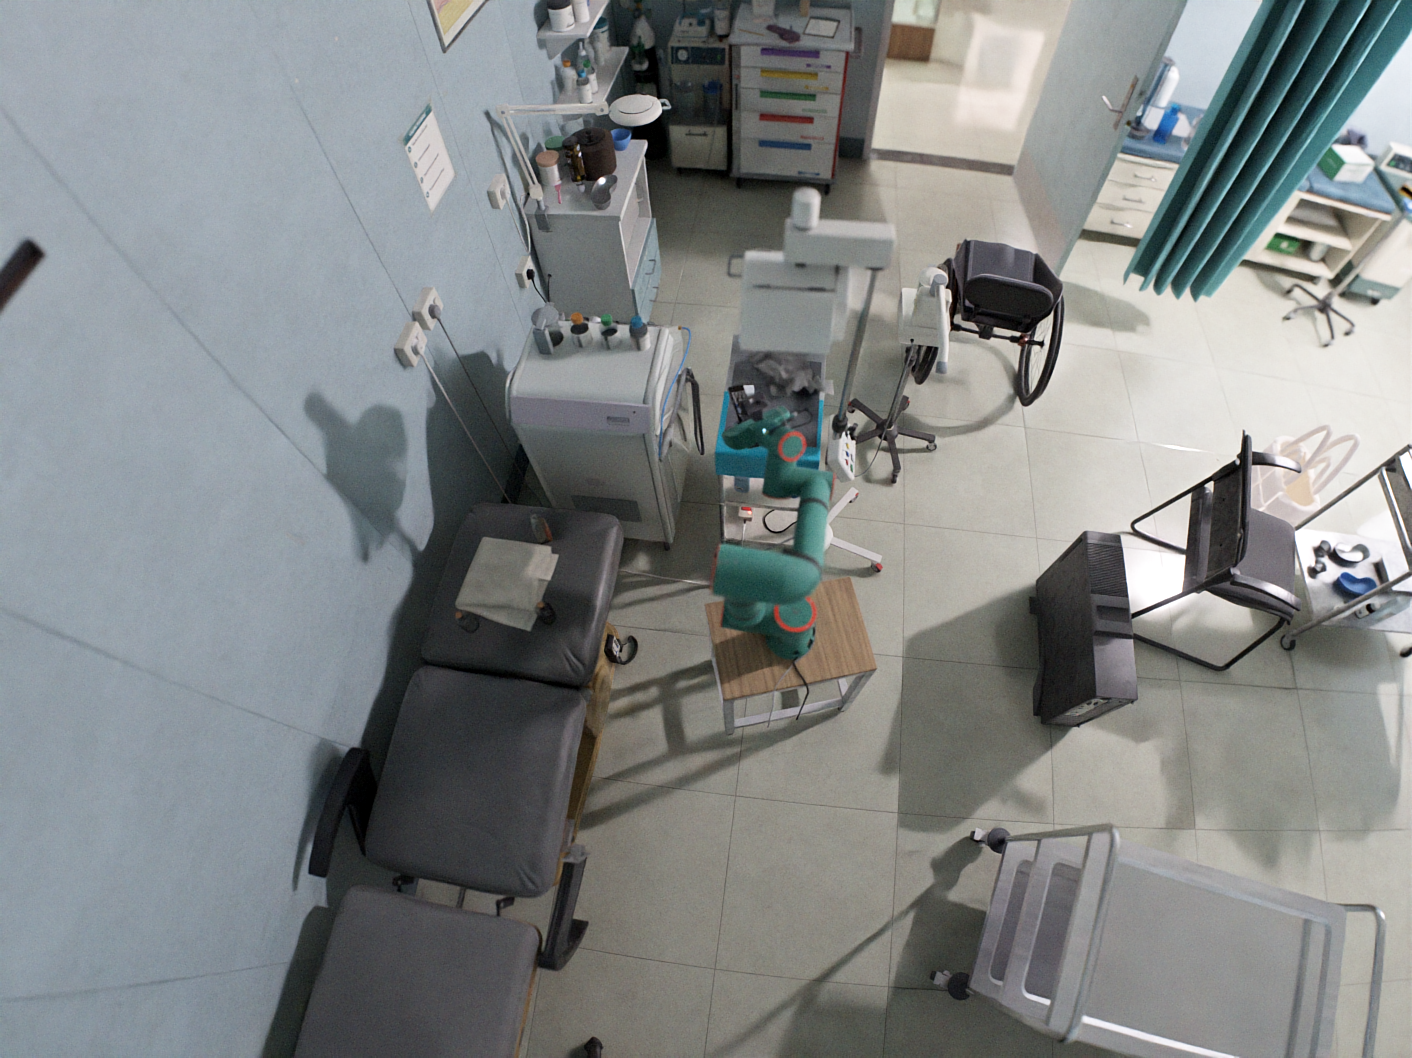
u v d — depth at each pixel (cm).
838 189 391.6
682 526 288.1
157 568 110.9
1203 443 305.1
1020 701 251.4
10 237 74.1
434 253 199.1
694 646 264.2
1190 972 139.3
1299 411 314.8
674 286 353.8
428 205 190.7
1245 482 197.1
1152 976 139.7
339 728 175.3
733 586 144.3
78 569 93.7
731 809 236.2
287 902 152.4
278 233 131.2
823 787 239.1
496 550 206.1
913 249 366.1
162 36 90.7
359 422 173.1
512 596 198.3
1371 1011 119.5
